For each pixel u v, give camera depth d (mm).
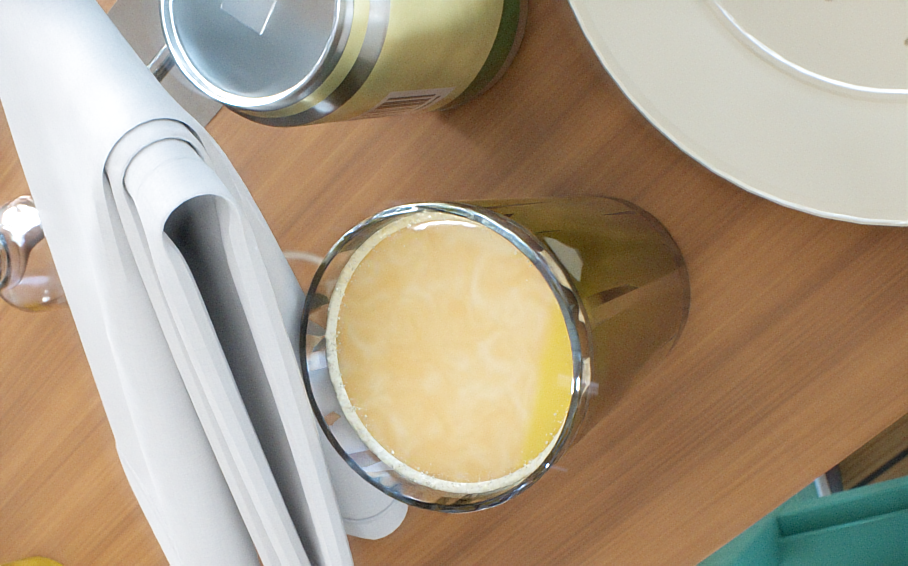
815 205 390
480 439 365
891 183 380
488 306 355
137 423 403
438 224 357
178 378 381
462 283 358
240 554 458
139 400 387
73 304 455
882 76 382
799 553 960
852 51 385
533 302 349
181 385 384
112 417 499
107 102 312
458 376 364
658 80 409
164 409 387
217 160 326
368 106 386
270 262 359
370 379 379
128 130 306
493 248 351
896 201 379
